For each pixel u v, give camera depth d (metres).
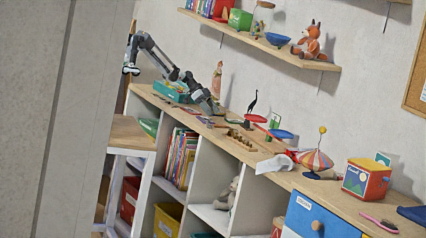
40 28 1.067
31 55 1.071
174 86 4.898
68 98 1.099
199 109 4.754
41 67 1.083
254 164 4.047
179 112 4.606
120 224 5.018
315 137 4.335
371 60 4.048
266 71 4.661
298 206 3.656
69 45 1.078
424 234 3.387
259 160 4.090
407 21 3.878
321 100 4.310
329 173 4.129
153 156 4.219
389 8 3.960
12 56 1.059
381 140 3.978
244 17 4.577
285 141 4.515
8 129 1.085
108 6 1.089
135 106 5.027
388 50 3.964
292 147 4.424
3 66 1.057
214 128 4.453
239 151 4.160
